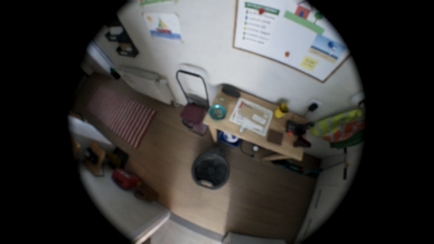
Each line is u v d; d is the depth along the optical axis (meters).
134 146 1.658
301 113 0.885
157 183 1.479
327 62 0.432
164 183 1.481
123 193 1.133
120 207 0.865
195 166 1.491
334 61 0.404
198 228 1.261
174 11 0.520
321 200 1.090
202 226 1.273
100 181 1.027
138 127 1.769
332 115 0.712
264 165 1.540
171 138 1.704
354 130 0.581
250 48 0.589
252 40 0.539
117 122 1.811
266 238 1.170
